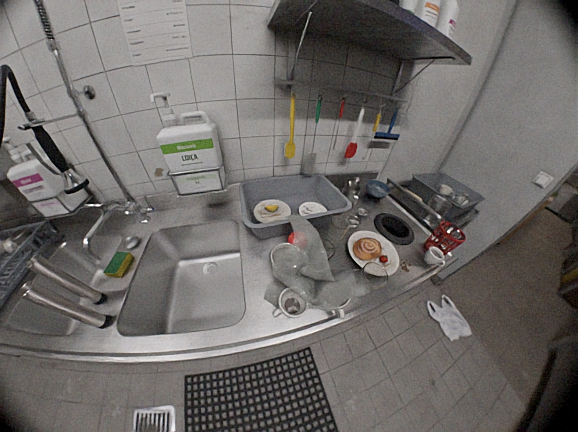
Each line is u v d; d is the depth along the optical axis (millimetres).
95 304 326
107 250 601
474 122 749
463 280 1169
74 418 354
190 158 467
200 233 684
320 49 441
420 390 604
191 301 618
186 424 507
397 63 503
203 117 444
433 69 538
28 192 322
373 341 892
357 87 555
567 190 1747
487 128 679
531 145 464
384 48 427
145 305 446
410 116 702
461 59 308
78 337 252
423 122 744
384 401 601
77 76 288
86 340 254
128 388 582
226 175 675
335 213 543
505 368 524
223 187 579
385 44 391
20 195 398
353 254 517
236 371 763
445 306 1000
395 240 572
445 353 736
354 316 366
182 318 556
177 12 286
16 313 234
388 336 905
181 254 748
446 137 868
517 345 600
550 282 891
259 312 383
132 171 551
